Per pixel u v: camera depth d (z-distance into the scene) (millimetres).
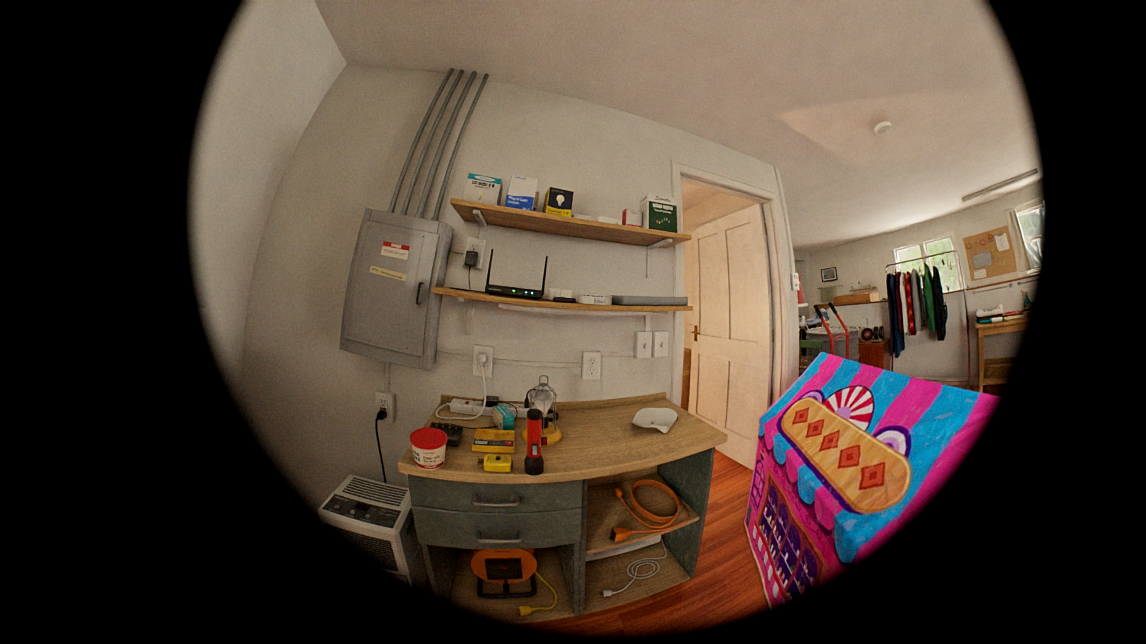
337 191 715
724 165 1552
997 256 1431
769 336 1402
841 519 219
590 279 1023
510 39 915
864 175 1723
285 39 417
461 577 278
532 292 765
